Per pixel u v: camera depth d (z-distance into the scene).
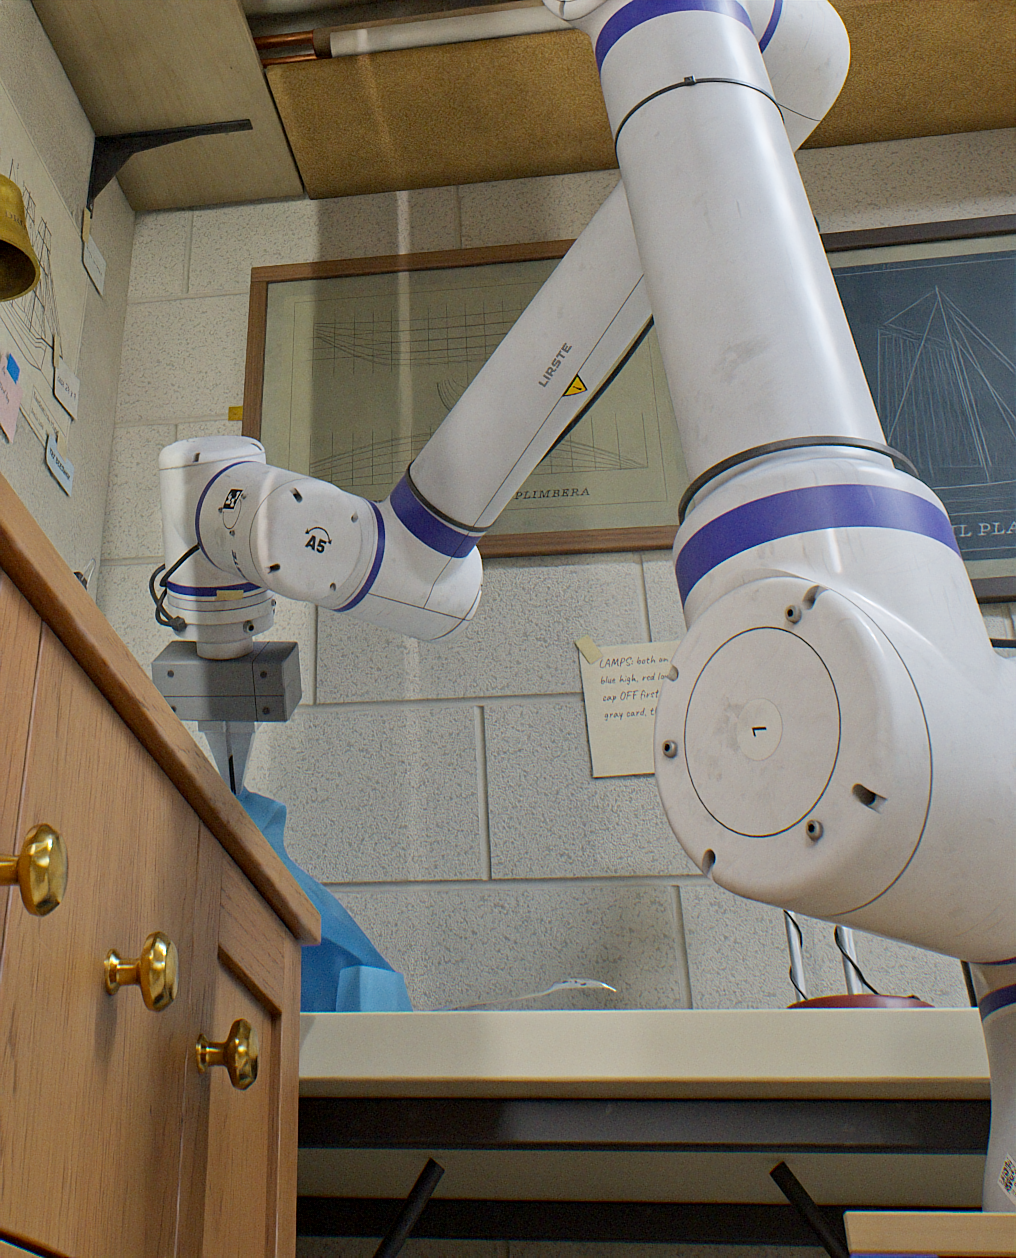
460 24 2.315
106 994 0.823
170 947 0.828
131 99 2.408
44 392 2.138
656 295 1.116
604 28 1.276
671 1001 1.795
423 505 1.487
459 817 1.961
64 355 2.230
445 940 1.882
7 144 2.113
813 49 1.335
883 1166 1.413
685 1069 1.193
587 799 1.942
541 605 2.098
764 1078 1.179
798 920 1.816
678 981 1.806
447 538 1.485
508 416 1.453
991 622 1.965
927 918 0.844
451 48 2.311
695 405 1.039
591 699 2.010
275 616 2.168
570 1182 1.543
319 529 1.437
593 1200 1.619
